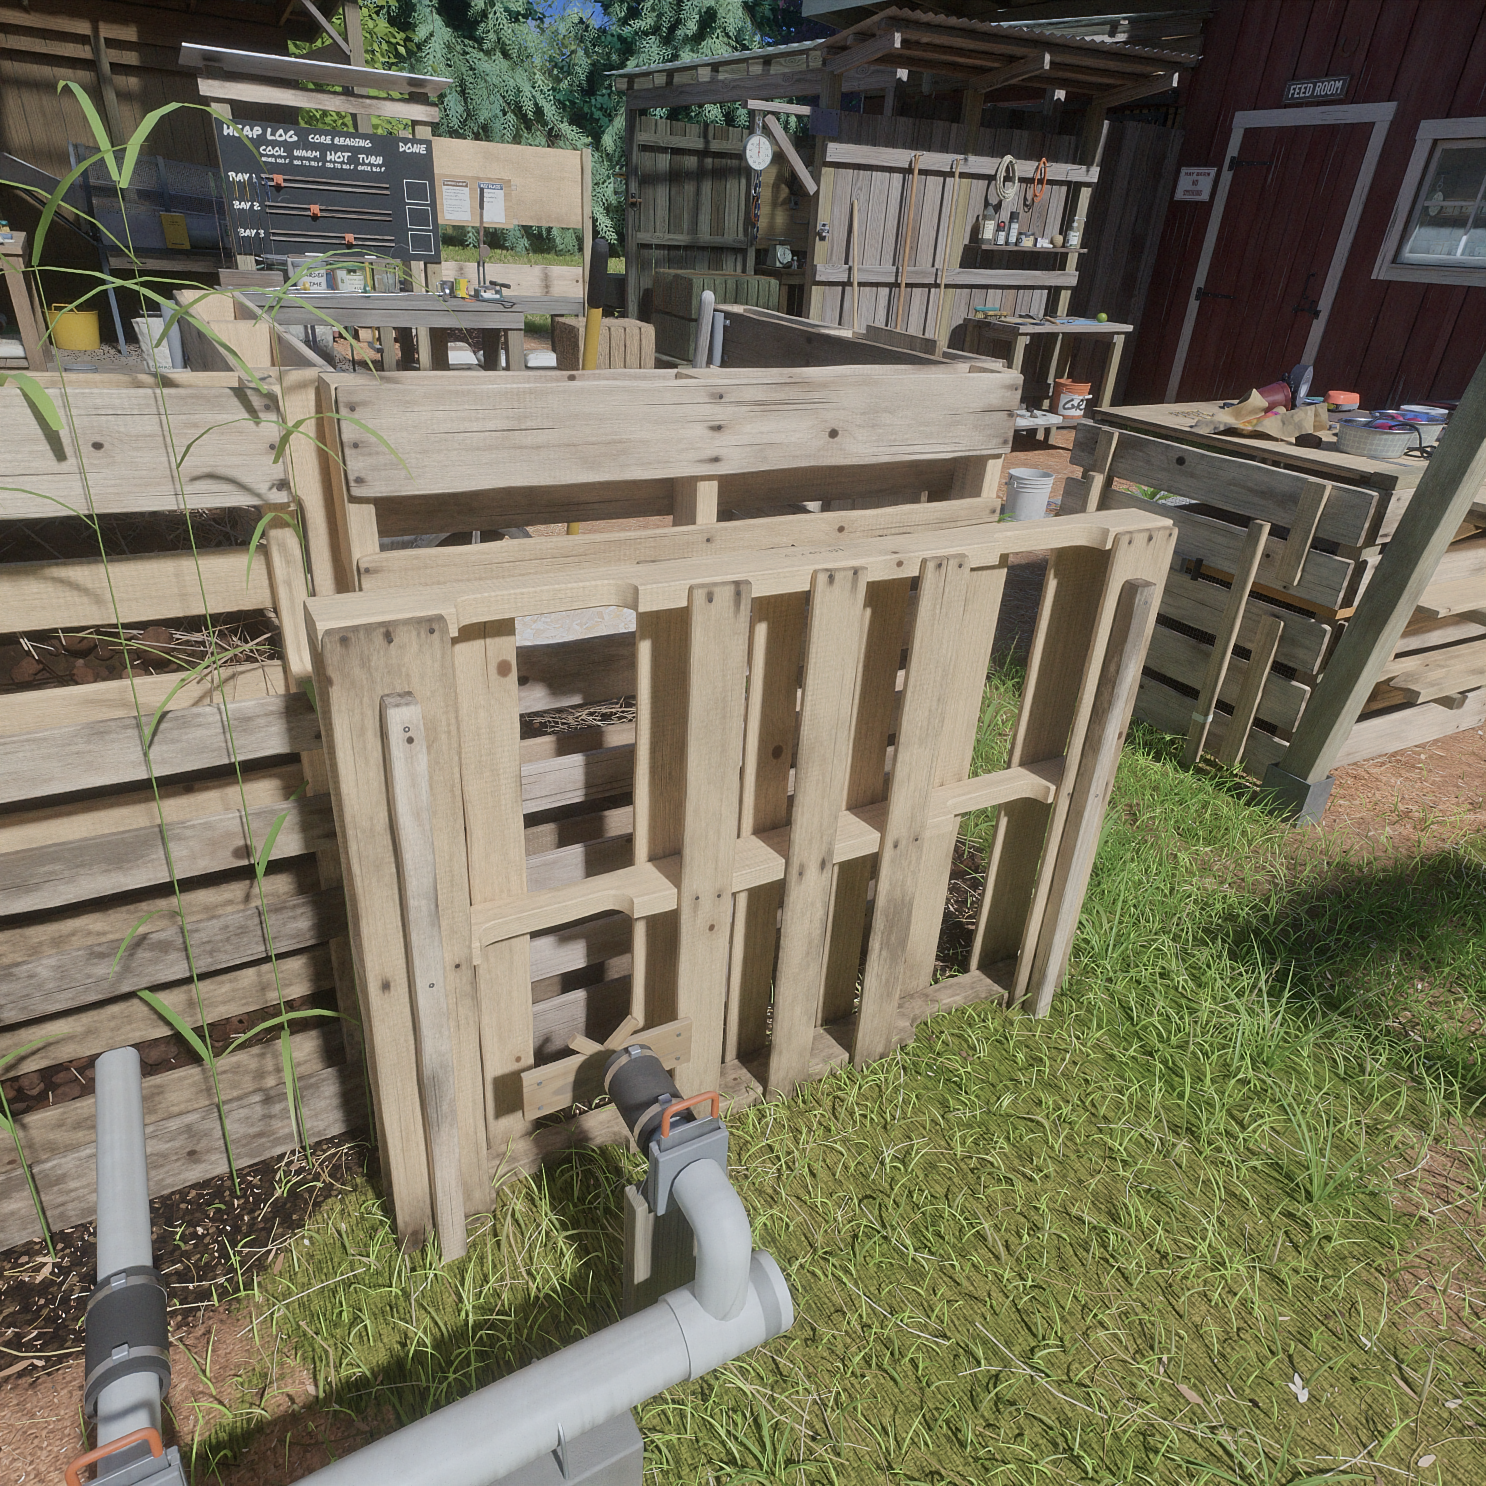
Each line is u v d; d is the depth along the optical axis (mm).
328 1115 1754
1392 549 2547
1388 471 2733
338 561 1496
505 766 1429
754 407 1578
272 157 5646
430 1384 1405
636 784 1557
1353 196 6687
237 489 1281
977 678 1823
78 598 1342
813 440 1655
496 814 1454
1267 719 3034
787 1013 1795
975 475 1909
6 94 8381
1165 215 7823
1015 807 2037
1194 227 7664
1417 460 2908
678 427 1531
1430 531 2469
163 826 1362
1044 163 6837
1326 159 6792
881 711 1742
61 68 8467
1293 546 2854
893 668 1713
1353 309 6812
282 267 7444
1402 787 3148
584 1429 1230
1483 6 5971
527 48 24686
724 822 1531
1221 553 3066
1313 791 2847
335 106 5674
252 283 5690
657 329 10062
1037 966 2102
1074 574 1831
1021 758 1980
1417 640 3089
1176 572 3211
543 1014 1894
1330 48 6674
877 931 1820
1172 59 6438
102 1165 1479
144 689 1426
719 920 1614
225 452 1257
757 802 1691
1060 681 1939
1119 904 2352
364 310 5609
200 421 1232
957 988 2152
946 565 1531
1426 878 2674
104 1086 1599
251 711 1403
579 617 2868
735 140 10068
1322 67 6730
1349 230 6738
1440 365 6437
